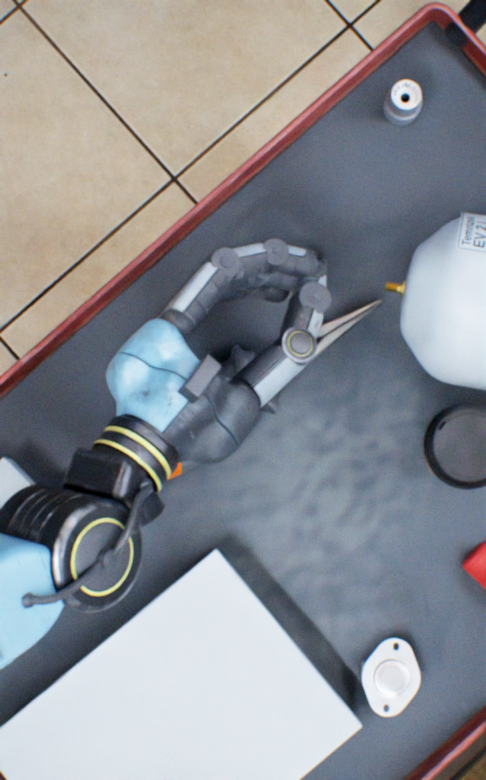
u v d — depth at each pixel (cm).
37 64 232.1
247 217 149.8
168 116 231.7
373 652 147.2
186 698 141.9
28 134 231.4
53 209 230.7
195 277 132.9
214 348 148.9
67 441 148.3
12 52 232.1
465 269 136.5
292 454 148.4
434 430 137.6
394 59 150.8
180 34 232.5
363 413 148.6
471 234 137.9
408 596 147.6
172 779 141.4
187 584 142.5
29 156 231.2
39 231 230.5
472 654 147.3
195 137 231.5
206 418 130.5
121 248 230.4
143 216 230.7
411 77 150.7
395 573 147.7
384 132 150.4
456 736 146.9
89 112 231.7
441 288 137.0
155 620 142.3
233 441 132.7
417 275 139.3
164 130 231.5
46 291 230.0
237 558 147.7
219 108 231.8
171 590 142.5
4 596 120.6
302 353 136.6
